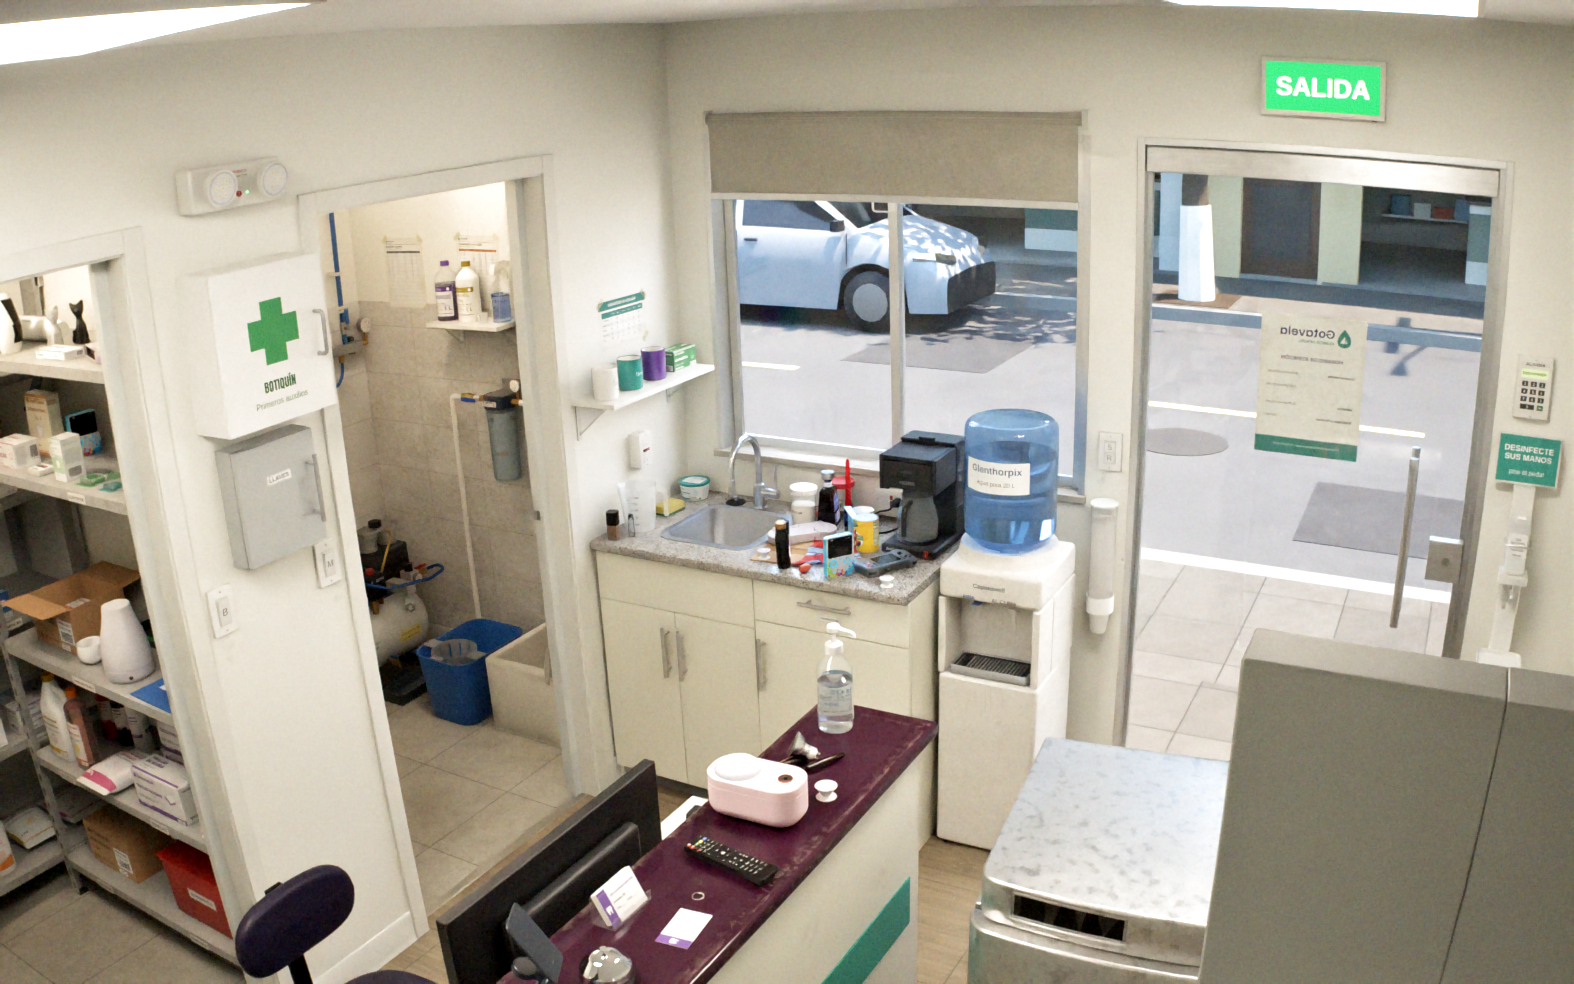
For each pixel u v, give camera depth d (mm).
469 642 4917
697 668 4083
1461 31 2948
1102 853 2267
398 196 3186
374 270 5059
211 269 2708
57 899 3699
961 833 3963
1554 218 2976
